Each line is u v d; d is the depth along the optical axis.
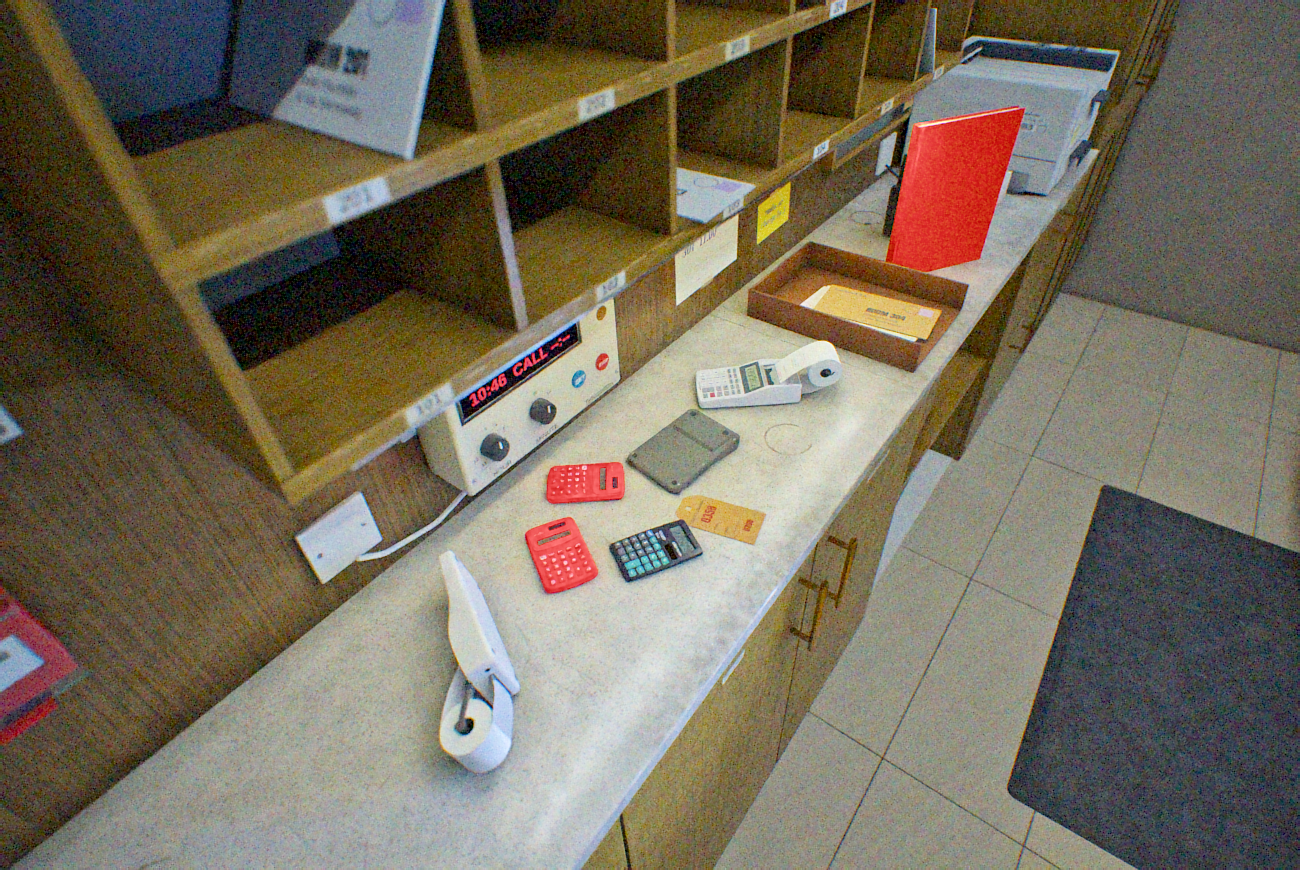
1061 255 2.330
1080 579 1.939
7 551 0.557
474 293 0.578
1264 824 1.456
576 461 1.061
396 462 0.857
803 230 1.589
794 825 1.486
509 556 0.924
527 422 0.901
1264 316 2.705
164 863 0.655
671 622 0.840
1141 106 2.583
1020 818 1.483
